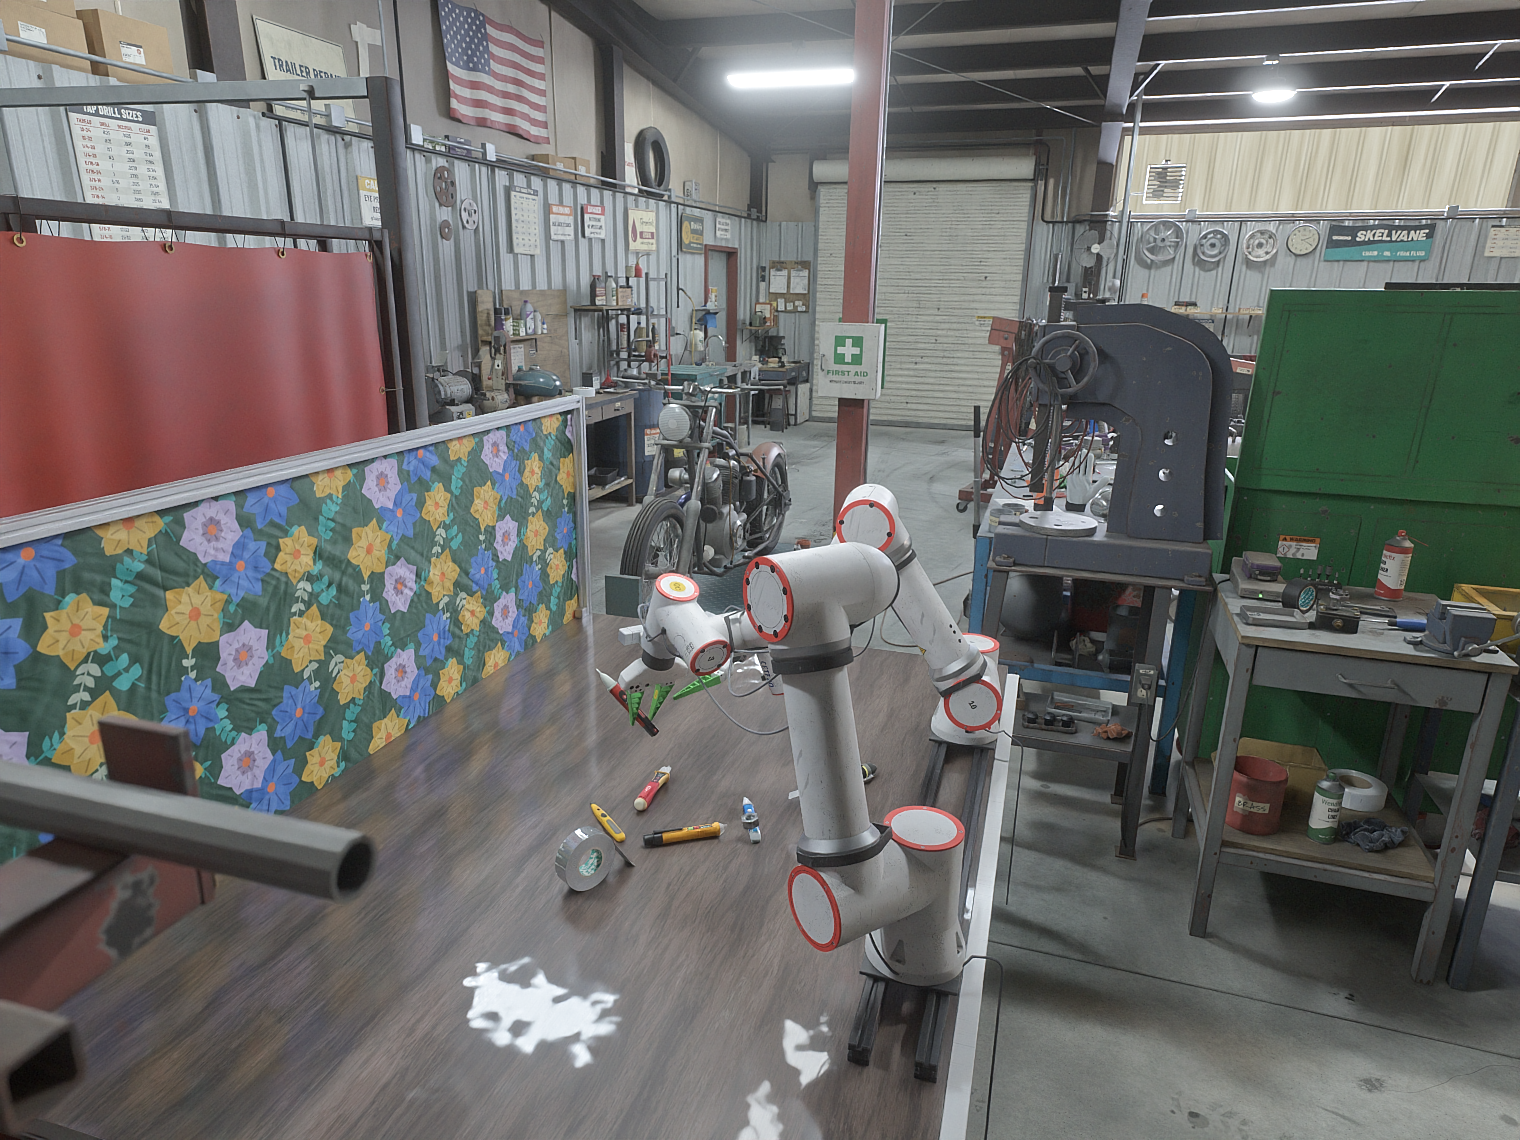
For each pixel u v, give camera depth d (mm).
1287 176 10348
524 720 2264
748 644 1677
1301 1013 2427
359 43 5322
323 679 1929
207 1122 1194
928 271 11516
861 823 1301
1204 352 2772
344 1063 1281
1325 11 7731
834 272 11866
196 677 1637
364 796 1926
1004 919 2748
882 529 1878
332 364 2102
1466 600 2664
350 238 2102
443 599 2289
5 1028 238
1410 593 2790
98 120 3820
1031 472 2995
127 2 4080
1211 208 10634
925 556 6372
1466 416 2693
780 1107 1223
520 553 2606
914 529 7066
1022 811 3310
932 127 11142
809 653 1267
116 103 2416
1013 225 11100
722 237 10530
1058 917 2763
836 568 1291
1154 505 2885
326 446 2109
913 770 2065
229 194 4460
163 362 1710
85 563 1429
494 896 1623
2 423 1479
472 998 1396
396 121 2190
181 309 1738
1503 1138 2096
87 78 3799
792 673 1277
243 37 4619
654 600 1705
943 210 11285
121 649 1499
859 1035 1304
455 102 6068
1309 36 8105
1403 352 2686
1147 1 6327
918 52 9016
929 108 10887
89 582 1438
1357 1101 2174
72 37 3750
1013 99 9840
